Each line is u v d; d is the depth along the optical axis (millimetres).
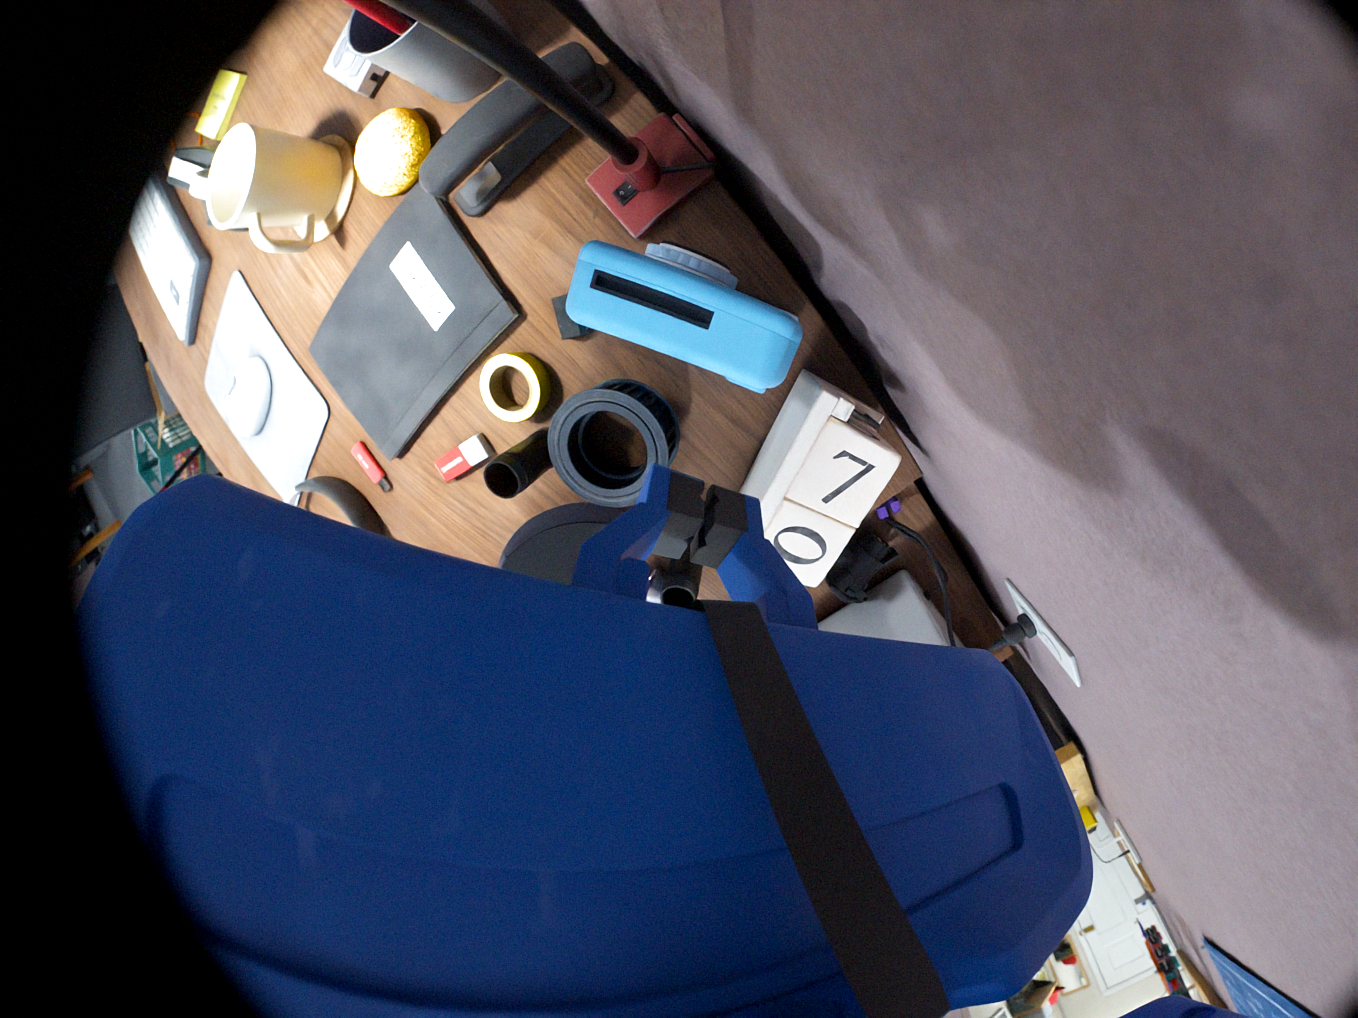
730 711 54
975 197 71
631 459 315
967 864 58
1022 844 65
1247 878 90
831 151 106
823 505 254
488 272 219
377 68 93
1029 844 65
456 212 191
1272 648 57
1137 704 179
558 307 234
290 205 105
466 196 182
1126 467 87
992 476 213
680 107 197
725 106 141
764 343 172
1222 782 102
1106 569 136
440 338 226
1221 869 123
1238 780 88
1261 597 56
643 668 50
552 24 132
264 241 96
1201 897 182
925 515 532
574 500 325
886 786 59
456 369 240
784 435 256
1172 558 87
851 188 118
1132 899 1941
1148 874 549
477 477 298
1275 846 65
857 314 244
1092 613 182
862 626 527
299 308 177
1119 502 101
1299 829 51
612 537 70
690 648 56
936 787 65
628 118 187
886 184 97
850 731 63
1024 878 55
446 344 229
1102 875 2253
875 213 118
